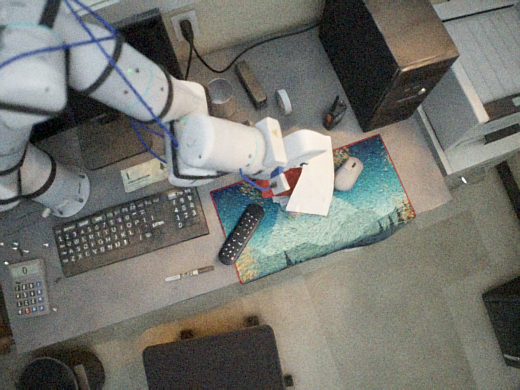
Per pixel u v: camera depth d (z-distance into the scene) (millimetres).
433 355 1702
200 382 1248
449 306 1750
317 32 1220
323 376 1686
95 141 1123
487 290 1765
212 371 1260
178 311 1746
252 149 745
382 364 1696
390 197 1102
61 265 1044
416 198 1103
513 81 990
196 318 1740
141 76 612
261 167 786
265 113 1157
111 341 1713
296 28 1223
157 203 1071
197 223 1071
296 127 1148
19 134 537
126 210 1064
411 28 816
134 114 673
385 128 1149
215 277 1054
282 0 1078
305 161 888
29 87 421
